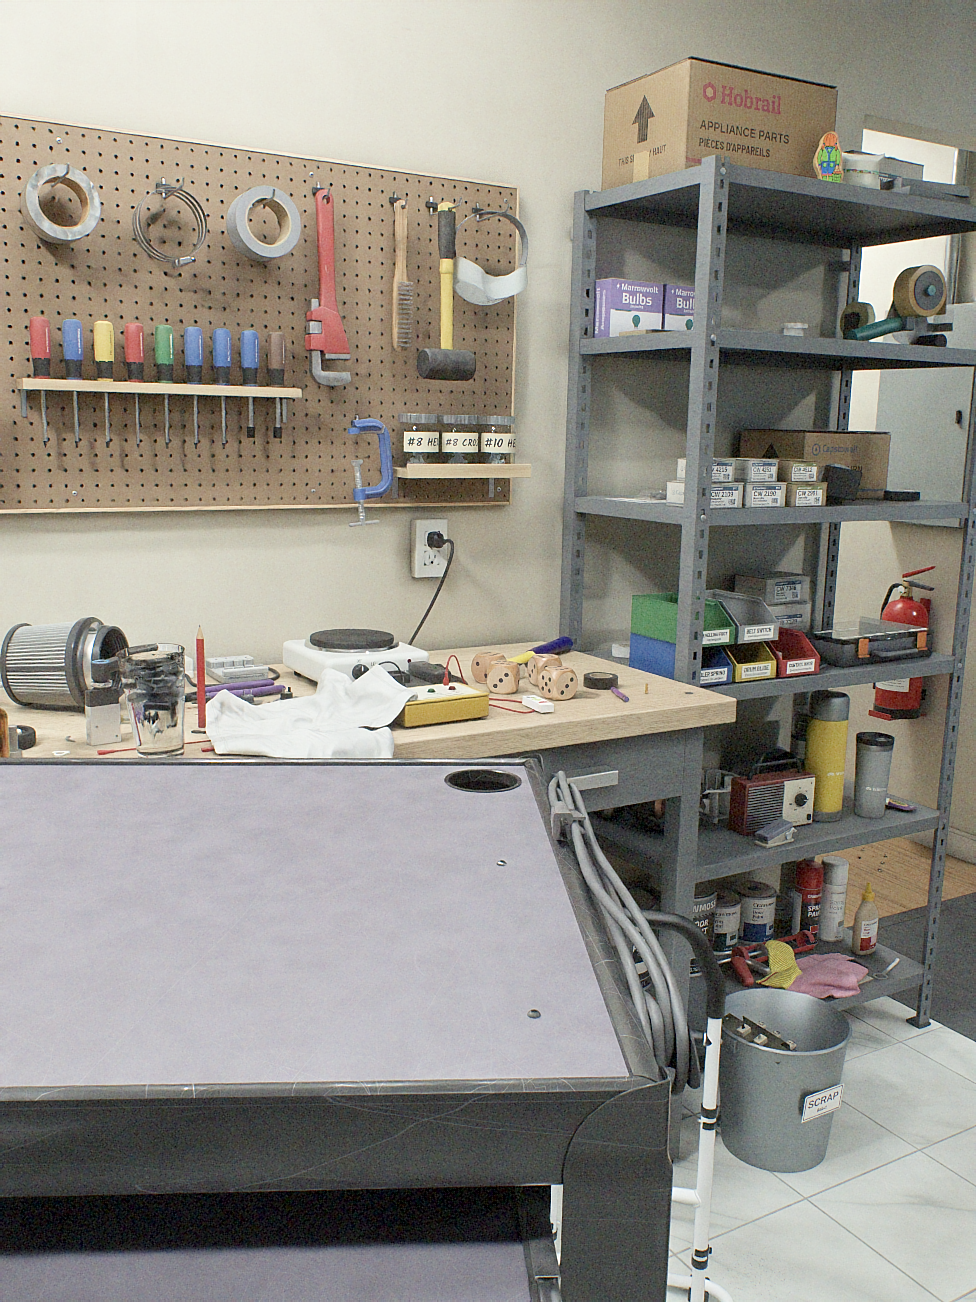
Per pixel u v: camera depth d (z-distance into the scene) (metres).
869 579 4.160
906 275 2.473
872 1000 2.920
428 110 2.240
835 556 2.925
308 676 2.069
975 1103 2.479
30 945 0.707
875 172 2.319
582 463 2.558
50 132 1.899
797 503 2.312
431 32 2.216
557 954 0.709
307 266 2.146
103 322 1.943
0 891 0.786
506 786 1.114
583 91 2.401
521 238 2.306
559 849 0.872
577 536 2.585
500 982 0.672
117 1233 0.593
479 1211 0.615
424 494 2.347
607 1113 0.560
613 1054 0.598
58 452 1.984
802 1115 2.199
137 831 0.905
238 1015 0.629
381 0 2.157
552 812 0.888
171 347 2.006
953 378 3.680
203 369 2.083
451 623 2.461
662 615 2.311
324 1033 0.613
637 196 2.246
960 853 3.909
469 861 0.857
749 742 2.960
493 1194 0.628
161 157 1.986
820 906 2.888
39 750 1.641
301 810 0.961
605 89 2.427
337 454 2.239
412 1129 0.557
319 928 0.739
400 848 0.880
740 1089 2.230
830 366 2.852
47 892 0.786
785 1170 2.232
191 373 2.032
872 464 2.681
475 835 0.911
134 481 2.056
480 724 1.837
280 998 0.649
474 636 2.495
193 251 1.996
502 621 2.524
